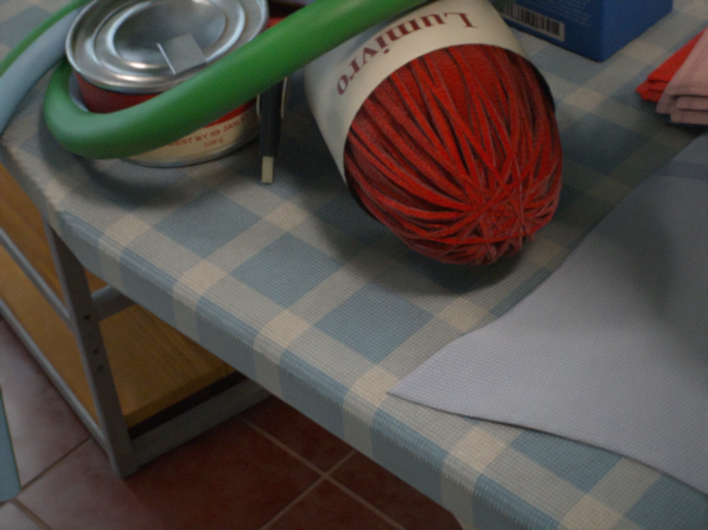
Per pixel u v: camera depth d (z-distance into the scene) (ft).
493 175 1.549
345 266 1.750
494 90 1.602
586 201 1.812
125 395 5.369
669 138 1.900
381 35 1.665
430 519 5.080
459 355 1.600
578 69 2.041
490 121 1.569
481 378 1.580
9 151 2.023
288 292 1.721
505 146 1.554
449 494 1.528
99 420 5.187
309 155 1.931
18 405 5.666
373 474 5.258
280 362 1.654
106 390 5.048
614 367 1.580
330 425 1.639
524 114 1.583
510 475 1.478
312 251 1.776
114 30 1.962
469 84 1.586
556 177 1.618
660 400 1.540
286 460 5.342
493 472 1.485
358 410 1.584
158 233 1.826
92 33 1.968
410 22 1.662
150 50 1.917
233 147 1.931
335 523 5.098
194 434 5.443
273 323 1.681
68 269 4.665
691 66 1.957
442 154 1.553
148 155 1.923
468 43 1.650
